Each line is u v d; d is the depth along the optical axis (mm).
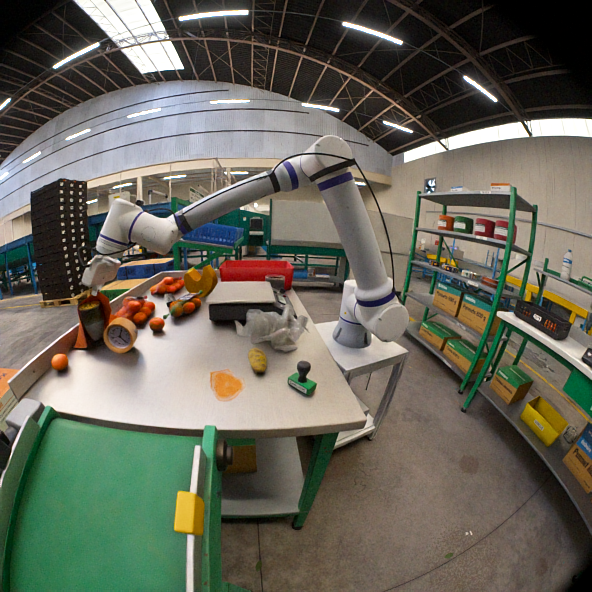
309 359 634
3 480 136
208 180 15727
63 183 2540
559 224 2828
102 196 14767
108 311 647
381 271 713
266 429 407
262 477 820
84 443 290
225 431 400
